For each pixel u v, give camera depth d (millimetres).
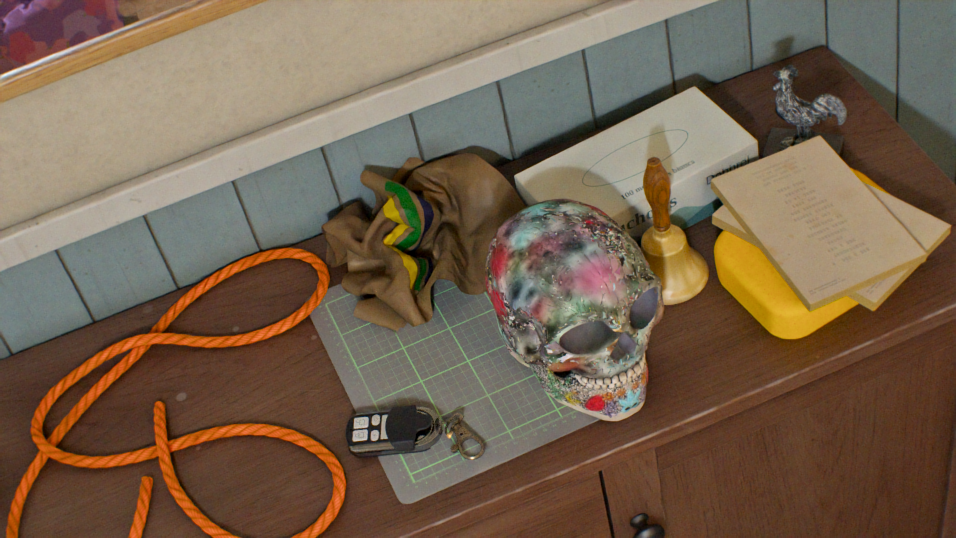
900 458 1578
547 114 1622
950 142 1897
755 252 1419
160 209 1519
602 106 1642
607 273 1273
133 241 1534
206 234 1563
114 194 1473
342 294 1536
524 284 1292
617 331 1276
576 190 1484
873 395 1474
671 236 1431
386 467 1371
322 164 1557
